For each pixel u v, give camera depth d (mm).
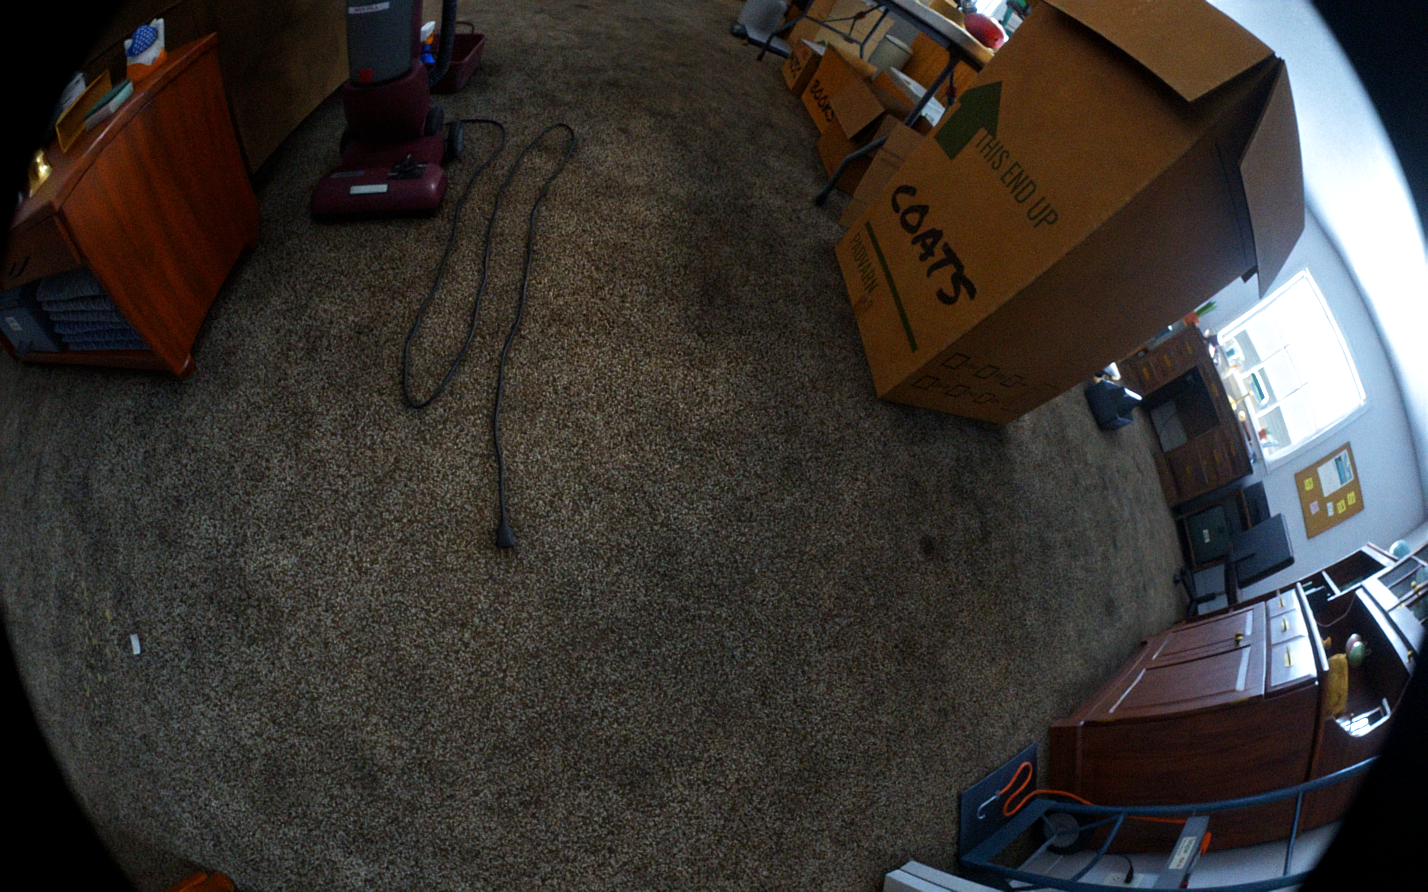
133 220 171
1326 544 795
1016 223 642
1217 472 1619
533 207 871
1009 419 1195
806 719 654
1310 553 935
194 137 237
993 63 617
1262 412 1519
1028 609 970
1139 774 527
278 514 454
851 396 994
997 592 943
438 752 438
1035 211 599
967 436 1126
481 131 923
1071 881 343
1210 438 1689
